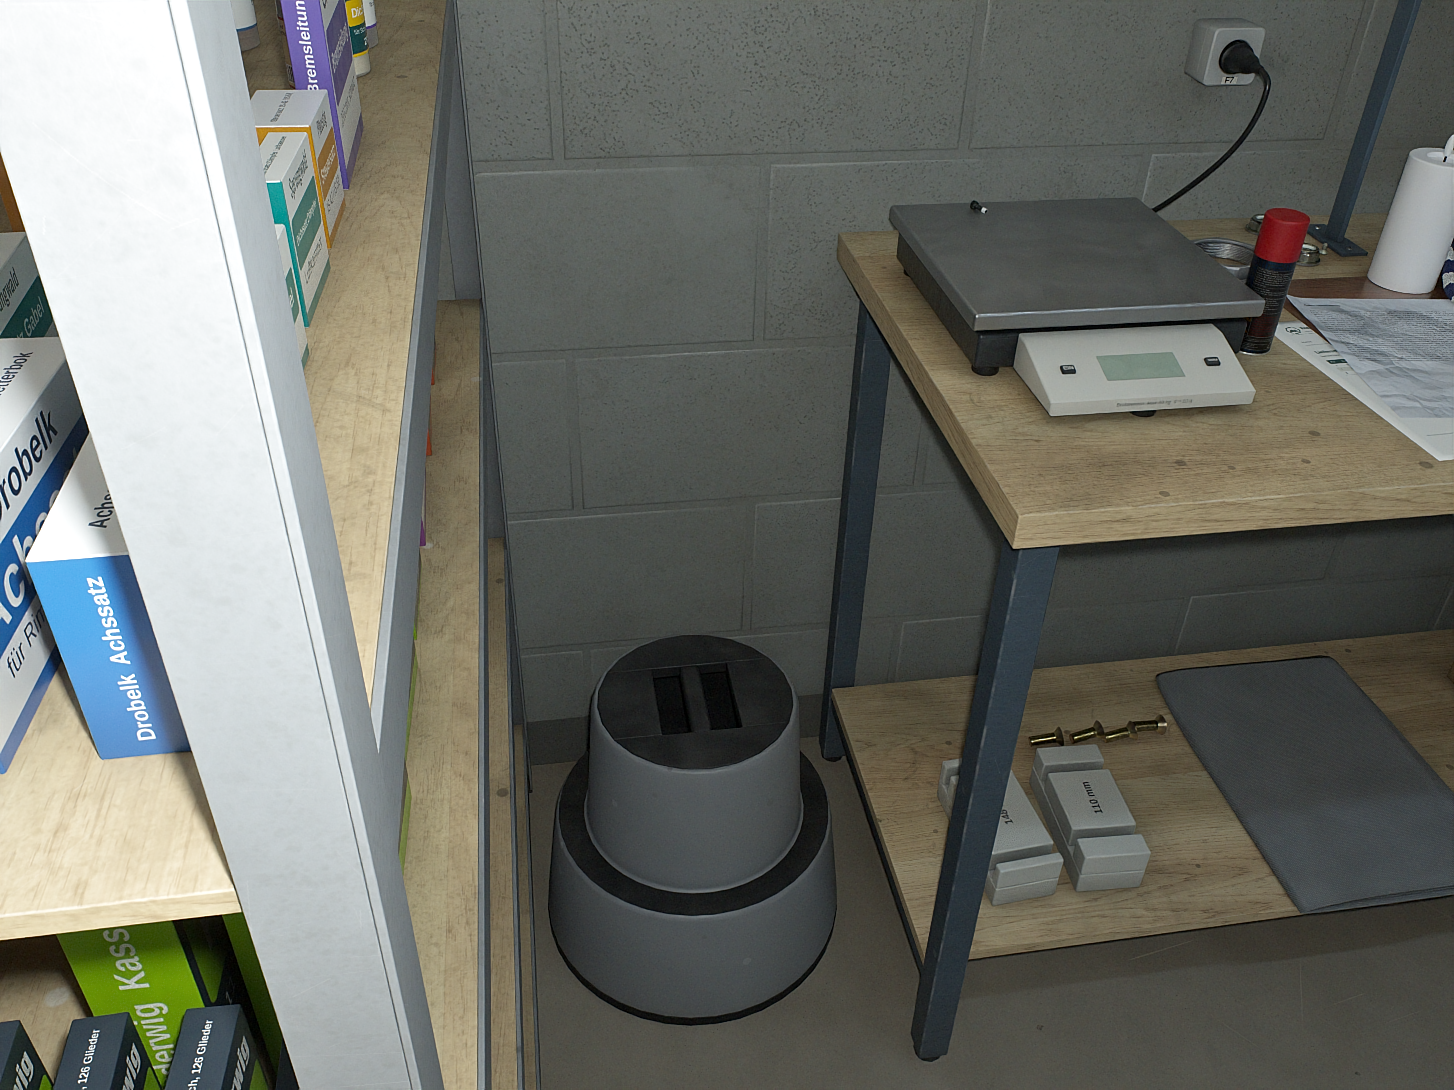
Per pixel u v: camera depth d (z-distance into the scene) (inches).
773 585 73.57
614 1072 61.63
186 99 8.27
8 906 12.64
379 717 15.08
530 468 66.00
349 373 22.42
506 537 65.63
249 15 40.59
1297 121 62.01
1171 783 70.01
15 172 8.35
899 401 67.58
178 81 8.20
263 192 9.87
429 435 46.61
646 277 60.83
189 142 8.43
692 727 59.88
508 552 66.21
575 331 61.86
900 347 52.19
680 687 68.24
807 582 73.89
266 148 23.66
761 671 63.31
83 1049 20.83
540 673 74.41
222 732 11.46
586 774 67.64
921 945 60.49
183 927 22.35
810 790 67.15
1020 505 41.01
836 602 72.53
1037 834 63.01
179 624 10.68
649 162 57.63
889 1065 62.38
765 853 61.99
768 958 62.92
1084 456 43.77
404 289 25.54
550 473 66.40
